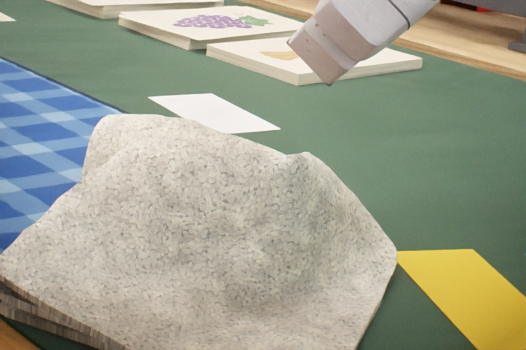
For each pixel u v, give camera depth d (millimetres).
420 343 448
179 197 453
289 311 457
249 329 437
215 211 456
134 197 451
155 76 850
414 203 621
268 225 462
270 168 459
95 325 407
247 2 1257
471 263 538
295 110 794
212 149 457
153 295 438
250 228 461
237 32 987
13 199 560
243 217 459
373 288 489
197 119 744
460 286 509
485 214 613
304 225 469
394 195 632
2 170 601
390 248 514
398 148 725
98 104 753
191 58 922
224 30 990
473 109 846
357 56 309
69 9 1076
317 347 426
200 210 455
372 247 507
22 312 428
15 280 417
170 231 453
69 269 429
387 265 506
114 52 915
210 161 455
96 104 752
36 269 423
